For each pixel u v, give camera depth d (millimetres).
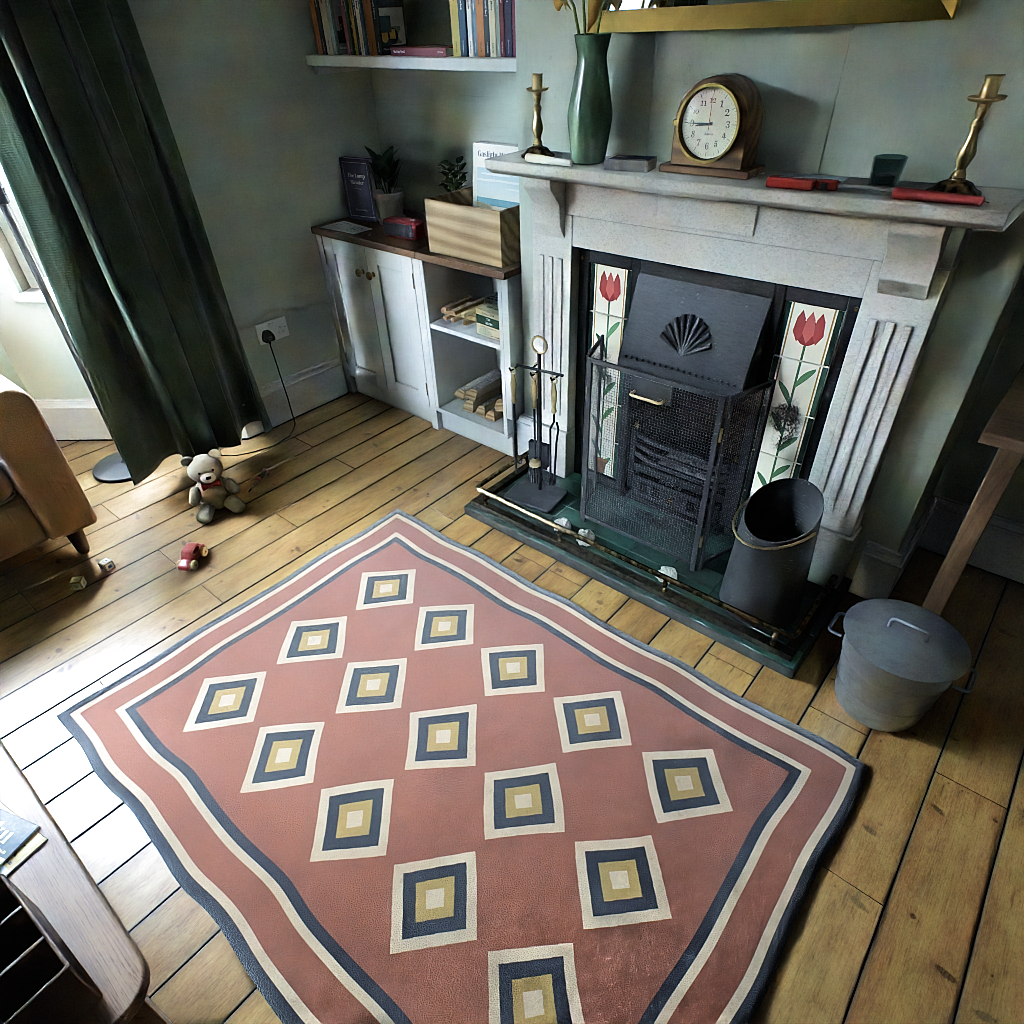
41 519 2148
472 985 1271
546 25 1857
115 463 2801
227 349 2740
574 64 1857
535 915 1362
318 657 1928
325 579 2197
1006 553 2065
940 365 1628
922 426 1721
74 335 2236
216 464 2430
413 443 2900
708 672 1845
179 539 2411
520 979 1276
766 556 1782
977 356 1571
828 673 1835
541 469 2394
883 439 1725
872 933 1329
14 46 1859
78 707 1822
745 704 1748
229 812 1563
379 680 1852
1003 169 1390
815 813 1512
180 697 1834
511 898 1389
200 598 2159
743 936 1322
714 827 1492
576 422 2461
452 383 2911
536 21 1870
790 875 1409
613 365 1927
